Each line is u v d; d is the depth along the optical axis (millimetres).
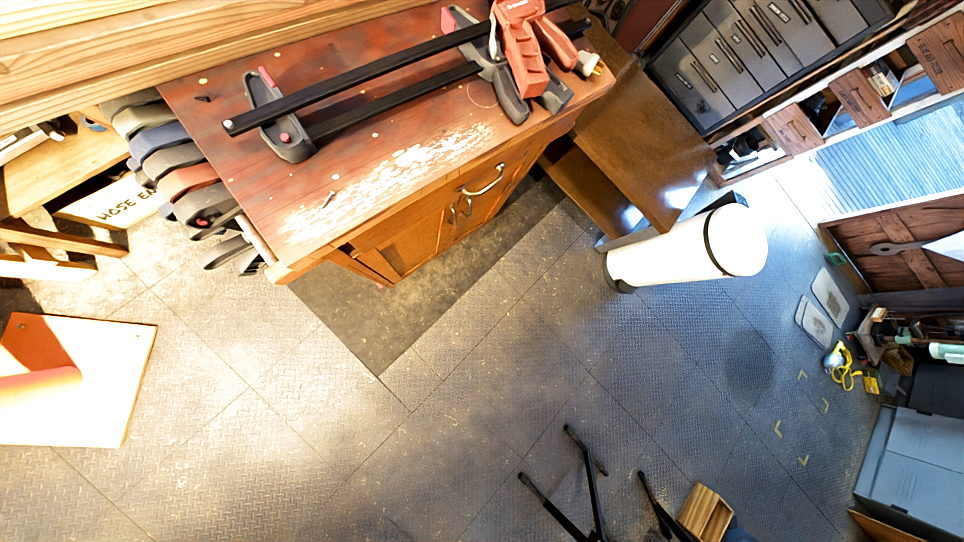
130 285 921
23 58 213
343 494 999
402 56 313
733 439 1504
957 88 905
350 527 989
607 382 1346
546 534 1167
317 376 1033
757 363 1633
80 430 826
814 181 2076
